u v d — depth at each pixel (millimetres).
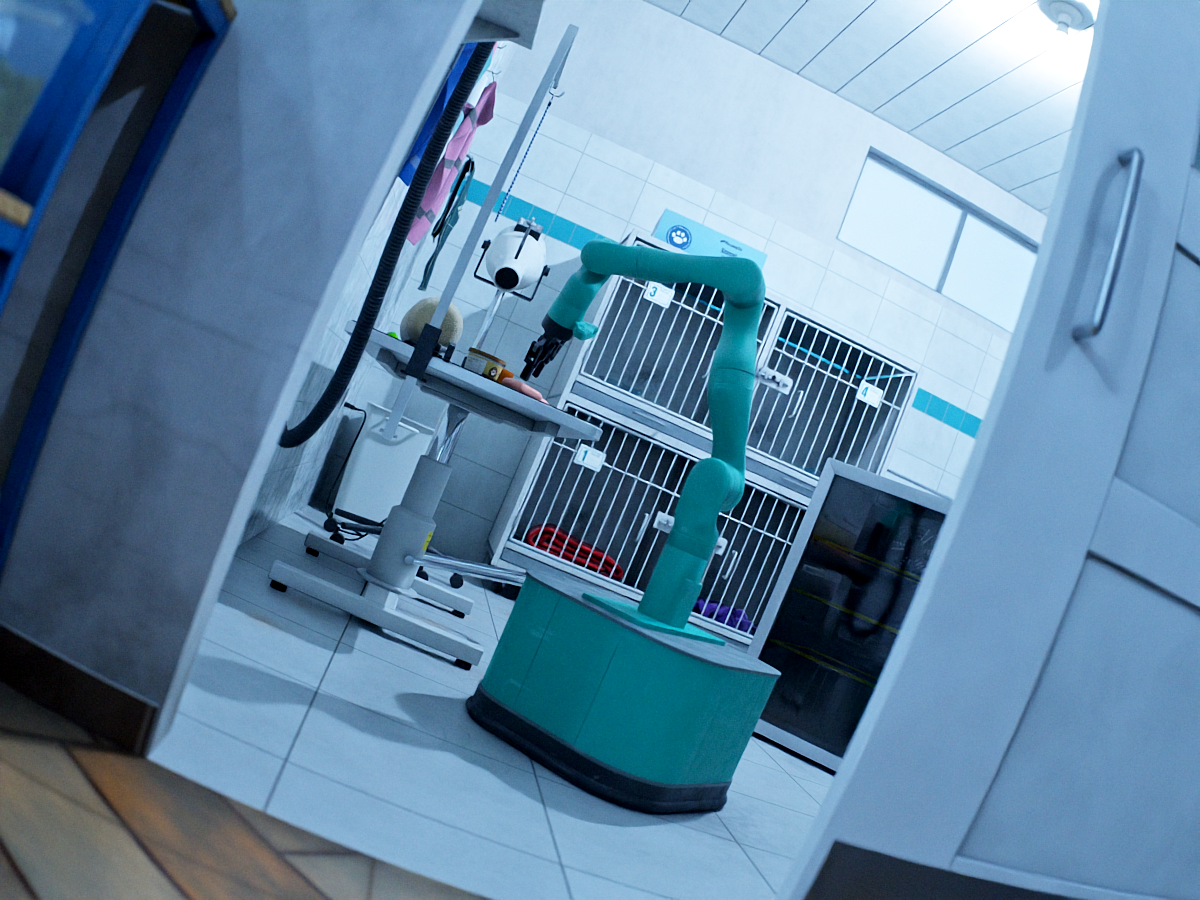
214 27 1047
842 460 4499
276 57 1116
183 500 1108
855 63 4264
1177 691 1247
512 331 4463
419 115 1221
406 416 4405
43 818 826
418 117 1220
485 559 4456
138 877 824
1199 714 1256
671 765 1805
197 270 1108
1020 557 1195
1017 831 1212
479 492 4450
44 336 1082
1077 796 1225
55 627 1086
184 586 1109
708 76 4581
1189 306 1242
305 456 3319
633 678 1797
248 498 1183
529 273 3448
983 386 4768
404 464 3959
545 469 4457
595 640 1855
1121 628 1229
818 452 4622
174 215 1103
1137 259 1219
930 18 3602
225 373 1114
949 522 1202
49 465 1085
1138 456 1229
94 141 1087
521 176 4461
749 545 4583
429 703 1947
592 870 1396
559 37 4486
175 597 1107
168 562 1106
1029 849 1216
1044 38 3317
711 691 1822
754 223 4604
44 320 1082
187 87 1067
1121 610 1228
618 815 1719
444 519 4431
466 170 4136
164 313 1103
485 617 3240
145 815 958
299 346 1125
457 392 2608
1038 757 1213
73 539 1090
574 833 1532
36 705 1066
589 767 1789
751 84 4609
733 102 4598
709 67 4581
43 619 1084
